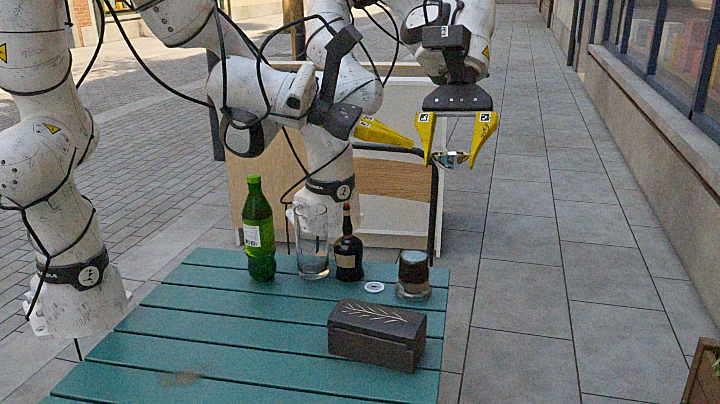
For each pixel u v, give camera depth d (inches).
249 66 35.93
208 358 36.06
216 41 37.10
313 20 50.89
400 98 97.14
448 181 147.81
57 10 32.08
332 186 51.14
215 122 161.47
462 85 37.30
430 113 37.59
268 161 104.40
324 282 44.96
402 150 64.29
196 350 36.84
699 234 96.43
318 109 36.31
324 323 39.65
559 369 76.94
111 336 38.30
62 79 33.18
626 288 96.58
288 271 46.69
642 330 85.03
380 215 106.58
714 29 111.92
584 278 100.01
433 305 41.67
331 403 32.16
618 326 86.13
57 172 33.12
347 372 34.70
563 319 88.18
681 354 79.38
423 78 97.83
